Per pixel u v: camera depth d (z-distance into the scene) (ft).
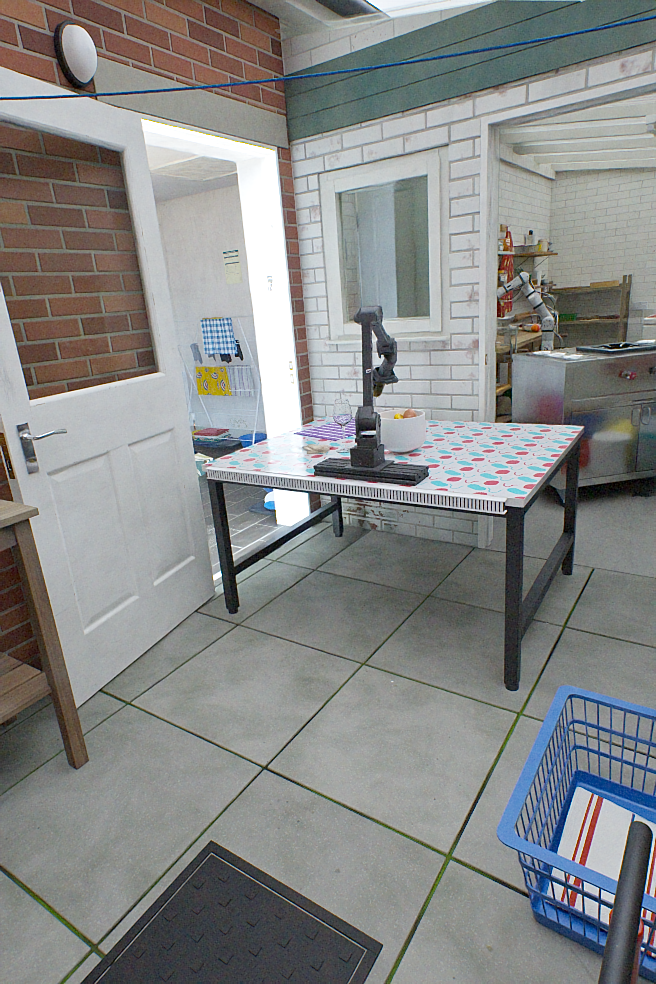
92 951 4.457
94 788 5.915
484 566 9.827
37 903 4.832
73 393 6.771
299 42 9.610
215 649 8.092
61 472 6.699
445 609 8.619
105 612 7.437
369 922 4.462
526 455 7.462
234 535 11.996
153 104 7.858
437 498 6.389
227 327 17.340
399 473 6.701
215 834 5.290
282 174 10.120
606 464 11.689
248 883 4.818
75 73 6.829
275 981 4.131
